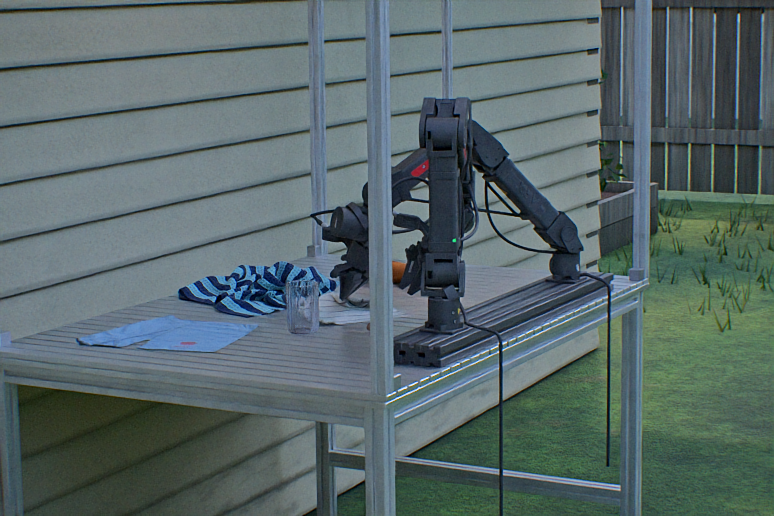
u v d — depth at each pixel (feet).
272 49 14.810
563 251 12.689
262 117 14.687
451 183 10.889
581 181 21.698
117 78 12.819
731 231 31.799
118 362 10.885
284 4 14.943
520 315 11.606
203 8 13.816
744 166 36.313
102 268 12.746
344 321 12.048
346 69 15.957
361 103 16.273
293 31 15.051
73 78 12.353
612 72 37.273
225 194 14.276
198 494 14.155
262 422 15.001
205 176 13.946
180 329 11.835
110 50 12.686
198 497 14.152
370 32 9.646
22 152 11.878
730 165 36.440
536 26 20.088
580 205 21.617
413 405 10.375
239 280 13.014
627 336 13.614
